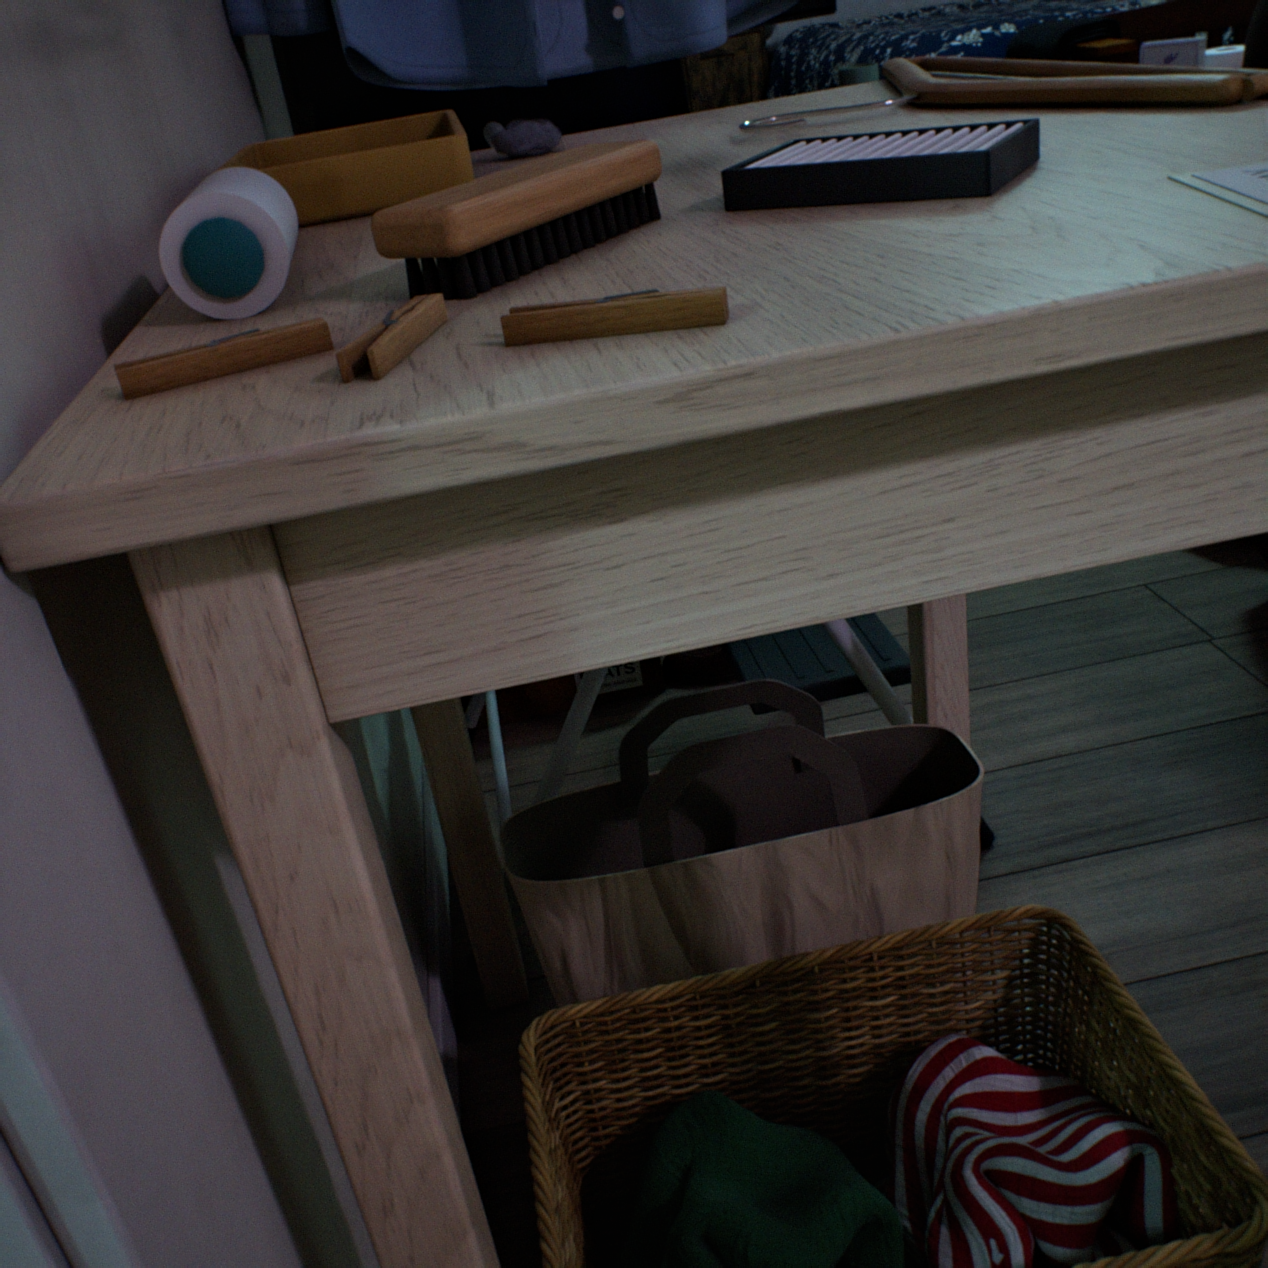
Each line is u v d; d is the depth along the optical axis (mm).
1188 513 446
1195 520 448
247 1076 558
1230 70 665
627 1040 959
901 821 1014
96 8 682
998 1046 1010
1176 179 493
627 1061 964
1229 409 431
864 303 399
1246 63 1545
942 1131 894
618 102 1737
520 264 517
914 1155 895
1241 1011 1124
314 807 433
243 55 1241
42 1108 326
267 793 428
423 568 412
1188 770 1441
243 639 403
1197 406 429
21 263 481
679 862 998
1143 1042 849
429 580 415
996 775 1486
